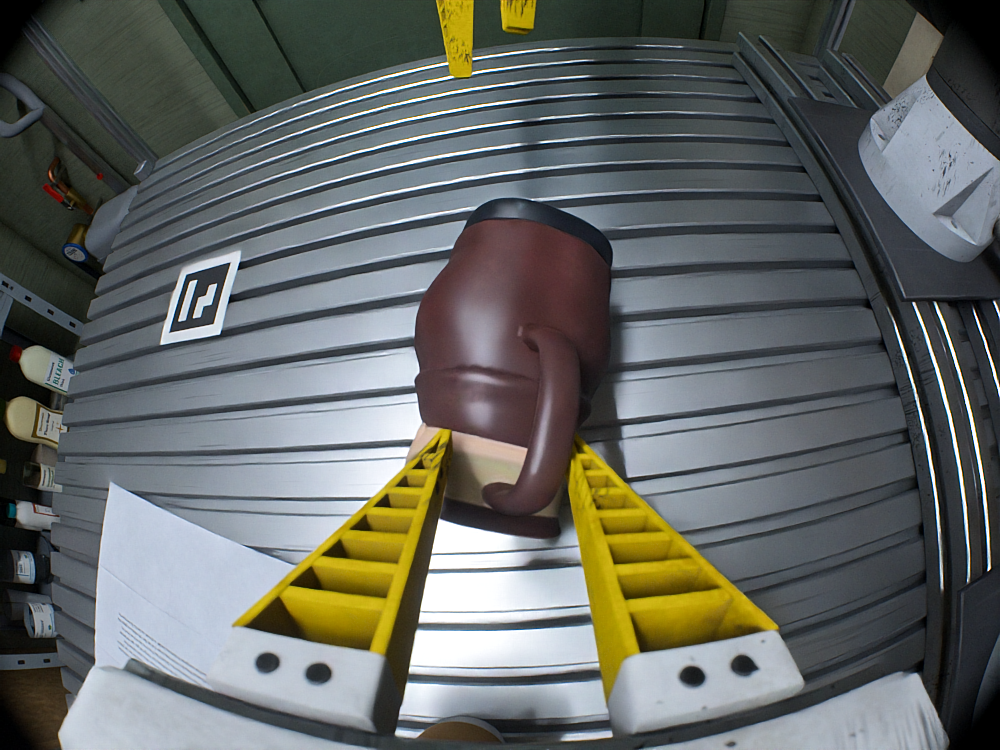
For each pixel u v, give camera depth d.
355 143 0.323
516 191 0.276
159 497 0.254
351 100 0.352
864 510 0.176
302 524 0.222
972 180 0.121
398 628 0.066
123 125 0.331
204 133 0.636
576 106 0.301
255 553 0.219
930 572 0.148
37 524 0.595
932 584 0.144
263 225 0.307
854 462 0.186
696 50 0.324
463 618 0.205
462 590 0.199
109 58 0.394
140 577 0.222
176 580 0.219
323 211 0.302
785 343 0.215
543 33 0.568
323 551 0.081
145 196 0.376
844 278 0.222
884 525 0.170
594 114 0.297
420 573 0.087
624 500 0.104
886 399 0.193
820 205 0.242
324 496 0.225
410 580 0.077
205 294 0.293
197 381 0.281
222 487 0.236
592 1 0.503
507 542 0.205
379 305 0.270
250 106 0.619
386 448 0.242
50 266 0.816
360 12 0.499
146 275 0.333
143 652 0.202
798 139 0.249
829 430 0.195
